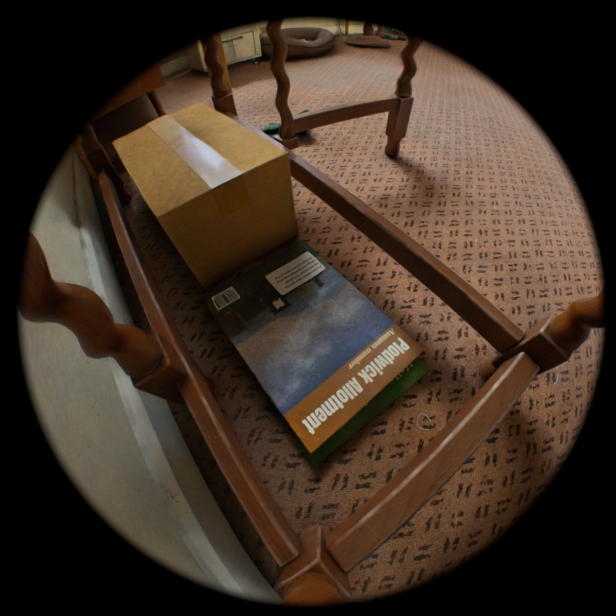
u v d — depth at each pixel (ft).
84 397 0.716
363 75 3.242
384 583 0.802
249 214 1.306
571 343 0.689
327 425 1.049
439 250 1.576
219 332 1.354
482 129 2.410
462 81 3.292
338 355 1.183
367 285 1.465
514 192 1.867
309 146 2.226
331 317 1.284
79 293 0.501
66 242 1.176
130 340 0.663
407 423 1.103
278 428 1.114
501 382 0.804
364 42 4.155
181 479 0.857
